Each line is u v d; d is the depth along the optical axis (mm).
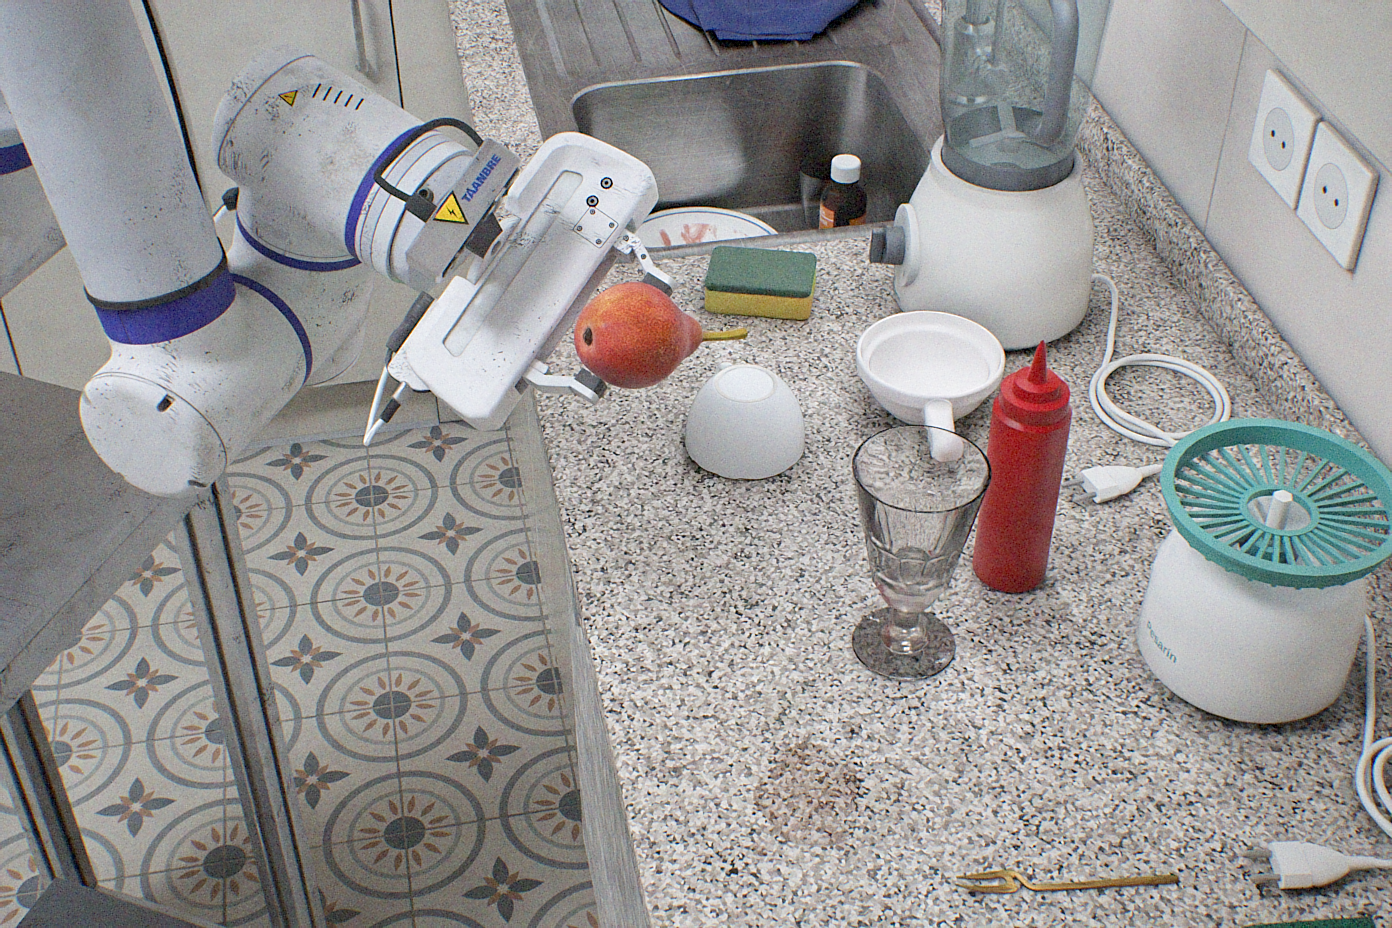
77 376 2654
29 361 2621
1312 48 752
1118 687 1244
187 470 1130
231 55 2390
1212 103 1562
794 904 1102
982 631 1287
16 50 1000
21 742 1849
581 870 2231
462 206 1079
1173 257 1637
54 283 2549
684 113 1968
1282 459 1220
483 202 1081
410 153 1134
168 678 2485
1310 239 1426
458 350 1134
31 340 2600
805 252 1616
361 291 1246
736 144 2003
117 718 2427
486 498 2783
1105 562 1343
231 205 1225
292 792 1772
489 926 2166
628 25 2049
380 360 2746
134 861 2241
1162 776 1182
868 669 1257
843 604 1308
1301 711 1200
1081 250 1514
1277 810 1160
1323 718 1222
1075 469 1428
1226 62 1526
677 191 2021
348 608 2593
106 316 1110
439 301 1141
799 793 1171
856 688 1243
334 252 1197
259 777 1716
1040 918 1095
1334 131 1361
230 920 2172
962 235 1493
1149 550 1354
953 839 1141
